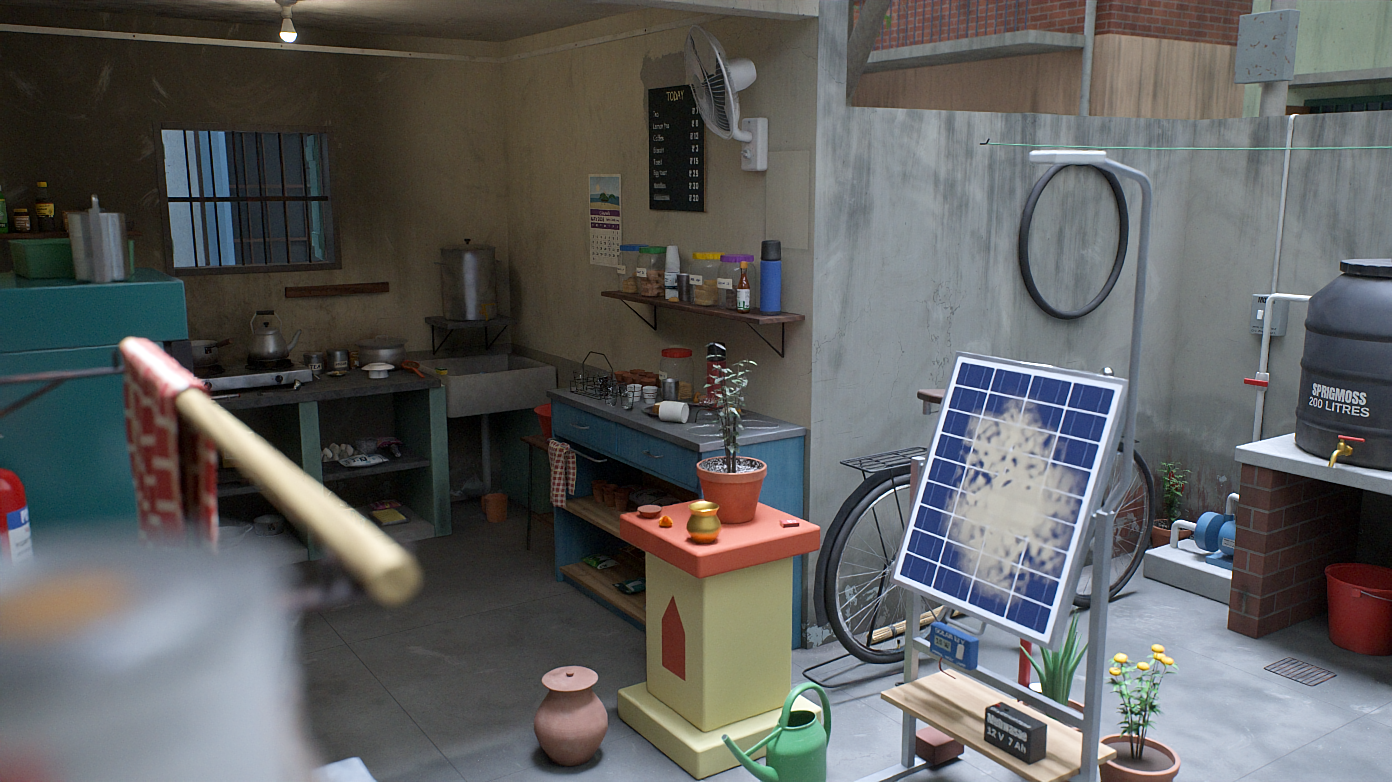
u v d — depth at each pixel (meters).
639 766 3.383
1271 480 4.194
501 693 3.860
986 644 4.258
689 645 3.390
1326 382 4.036
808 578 4.156
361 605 4.652
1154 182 4.946
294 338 5.214
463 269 5.655
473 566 5.109
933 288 4.286
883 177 4.055
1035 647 4.233
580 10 4.736
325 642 4.286
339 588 0.794
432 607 4.627
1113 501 2.639
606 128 5.048
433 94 5.715
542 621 4.479
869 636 4.078
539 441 5.125
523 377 5.605
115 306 2.758
